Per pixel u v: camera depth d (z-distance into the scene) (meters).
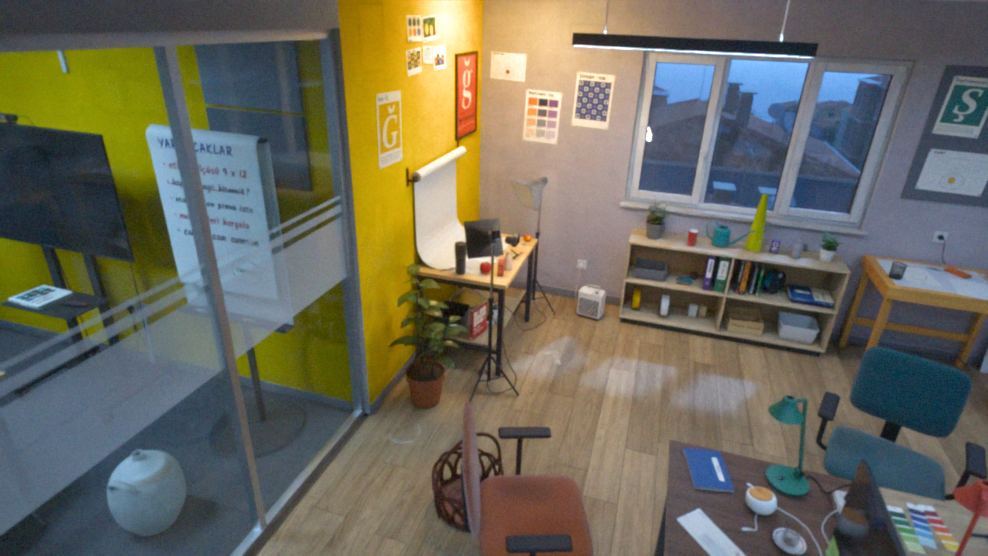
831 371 4.235
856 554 1.570
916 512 2.094
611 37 2.936
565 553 2.185
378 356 3.580
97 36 1.602
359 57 2.847
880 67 3.854
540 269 5.187
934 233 4.125
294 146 2.949
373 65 2.988
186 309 3.127
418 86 3.546
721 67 4.133
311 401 3.689
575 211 4.869
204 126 3.098
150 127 2.759
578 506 2.400
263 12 2.159
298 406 3.605
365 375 3.474
